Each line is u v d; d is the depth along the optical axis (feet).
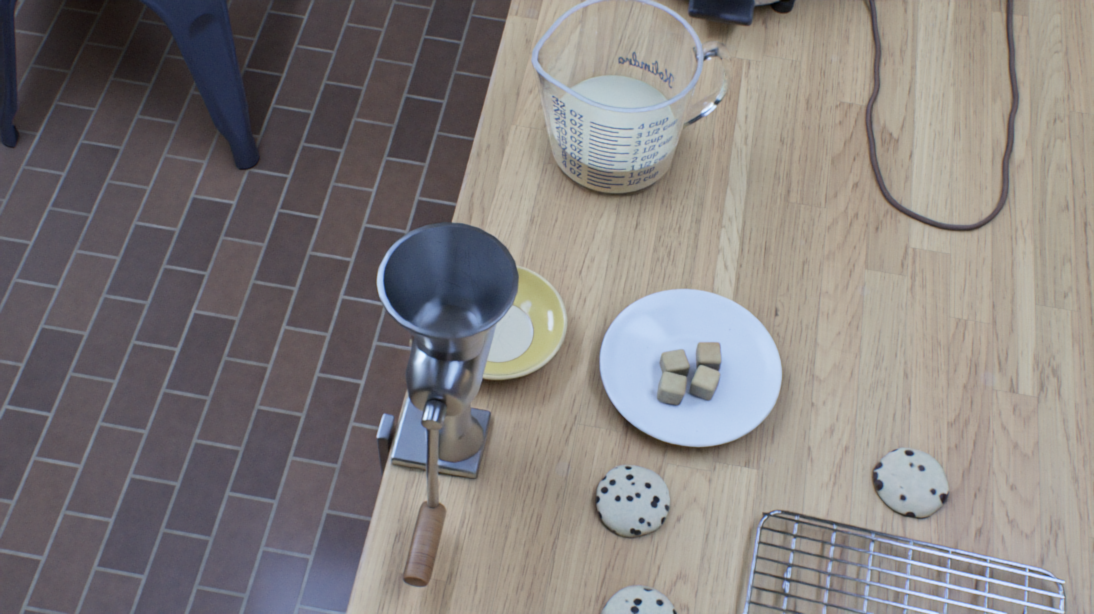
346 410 7.083
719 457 3.668
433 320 3.168
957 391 3.819
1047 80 4.488
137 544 6.624
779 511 3.532
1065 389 3.841
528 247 4.014
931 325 3.936
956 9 4.648
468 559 3.473
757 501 3.603
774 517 3.520
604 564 3.484
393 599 3.405
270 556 6.625
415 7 8.686
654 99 4.174
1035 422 3.777
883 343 3.894
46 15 8.488
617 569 3.478
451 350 3.049
